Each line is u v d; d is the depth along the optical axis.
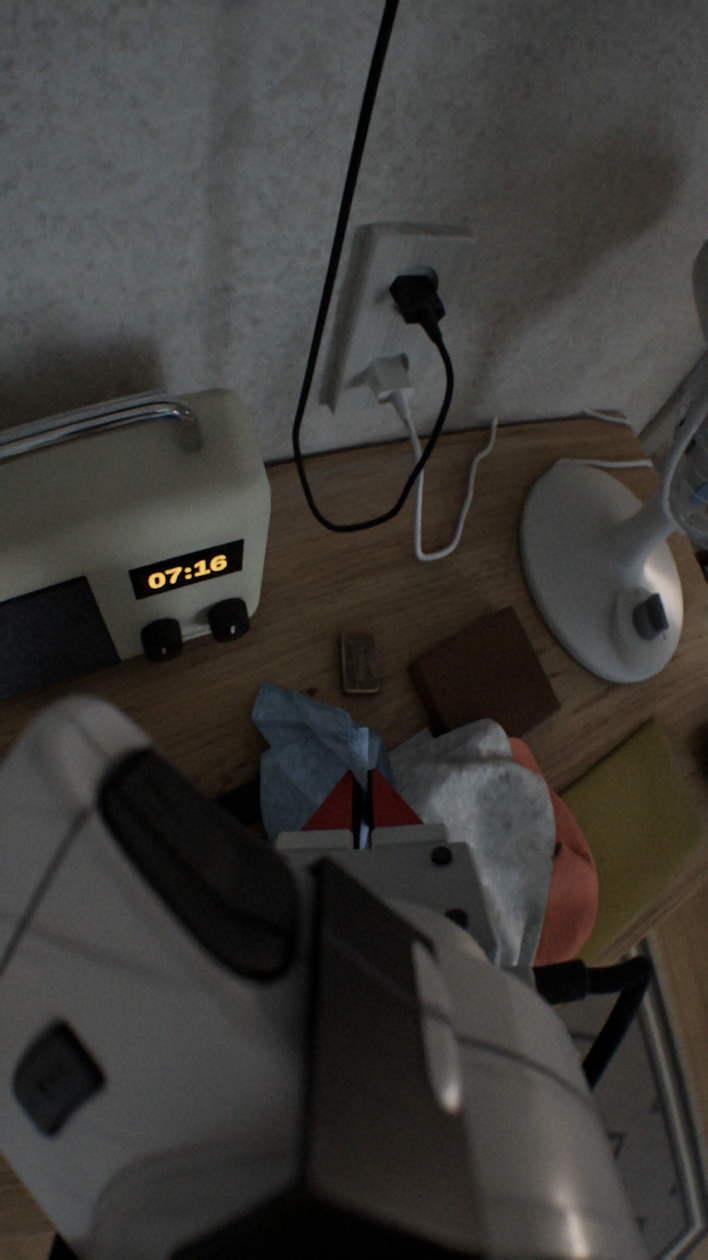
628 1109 1.128
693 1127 1.134
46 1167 0.058
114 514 0.257
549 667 0.469
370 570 0.458
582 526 0.492
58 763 0.058
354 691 0.408
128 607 0.306
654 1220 1.020
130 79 0.180
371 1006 0.057
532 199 0.317
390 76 0.221
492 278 0.375
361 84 0.221
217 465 0.278
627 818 0.432
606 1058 0.113
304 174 0.259
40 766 0.056
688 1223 1.023
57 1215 0.059
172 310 0.304
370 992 0.059
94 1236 0.050
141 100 0.191
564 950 0.377
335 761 0.250
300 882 0.076
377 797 0.198
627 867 0.417
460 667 0.425
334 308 0.354
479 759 0.394
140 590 0.294
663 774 0.452
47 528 0.246
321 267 0.320
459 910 0.120
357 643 0.420
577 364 0.509
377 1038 0.053
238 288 0.311
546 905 0.387
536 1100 0.057
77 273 0.254
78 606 0.278
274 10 0.176
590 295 0.421
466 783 0.380
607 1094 1.135
